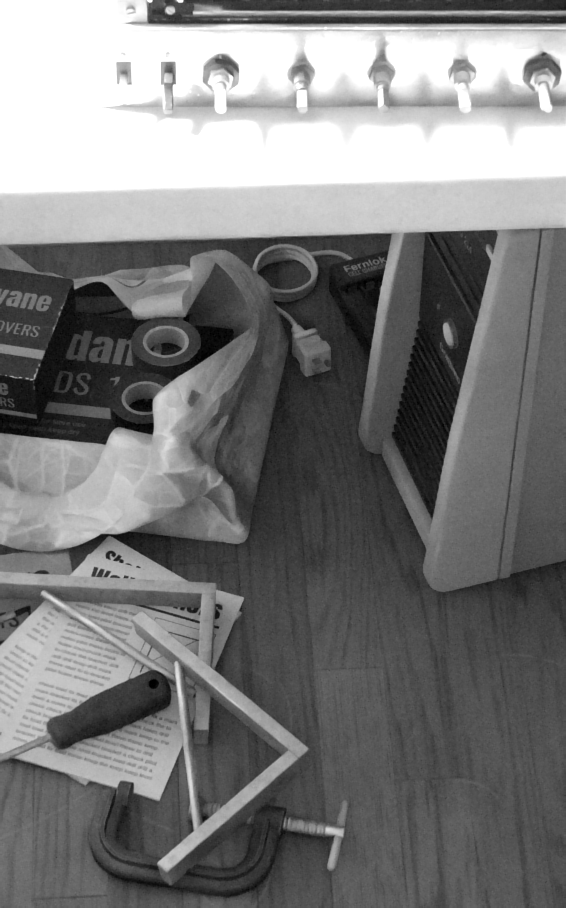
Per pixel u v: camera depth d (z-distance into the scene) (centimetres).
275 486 211.8
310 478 212.5
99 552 205.1
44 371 207.2
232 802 183.4
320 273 230.7
